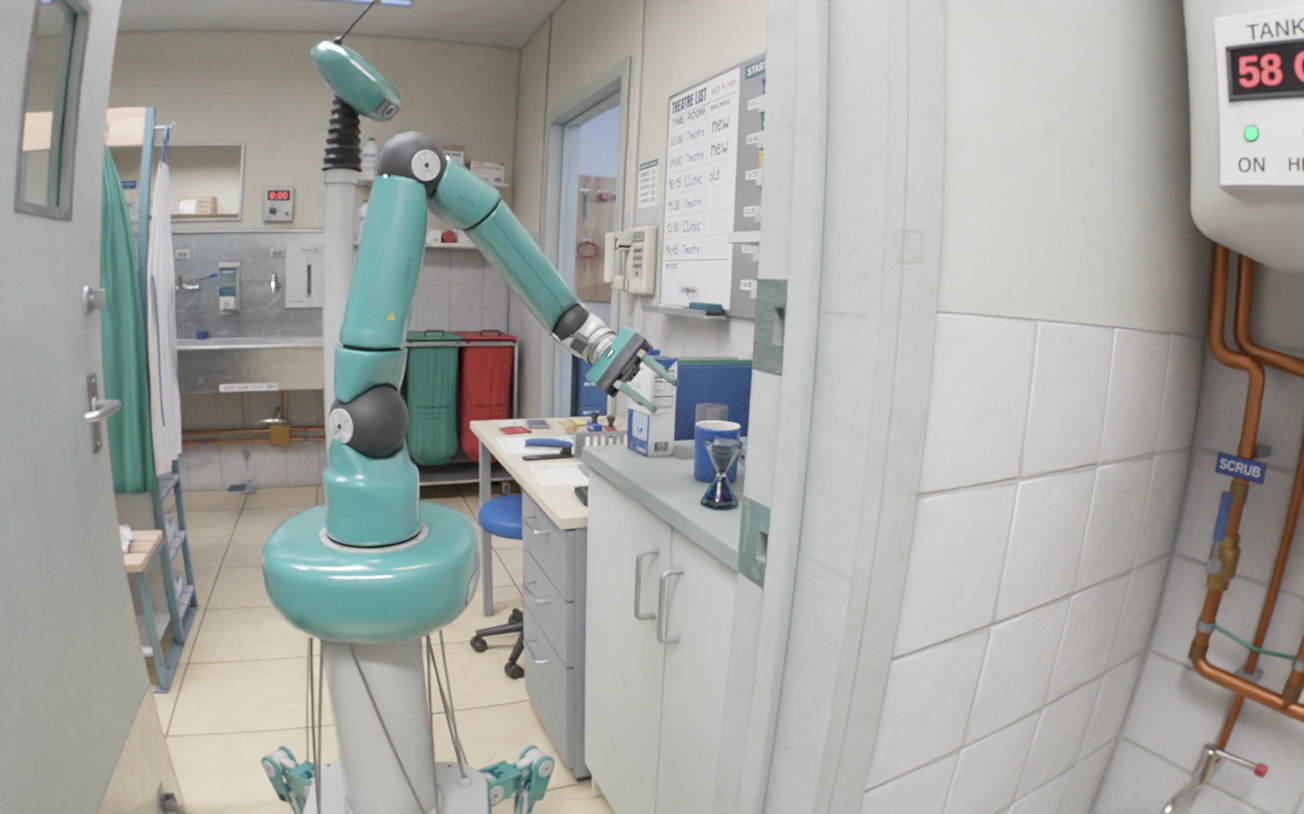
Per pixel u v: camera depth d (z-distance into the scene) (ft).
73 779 2.602
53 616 2.767
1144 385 2.296
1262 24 1.124
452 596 3.261
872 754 1.952
